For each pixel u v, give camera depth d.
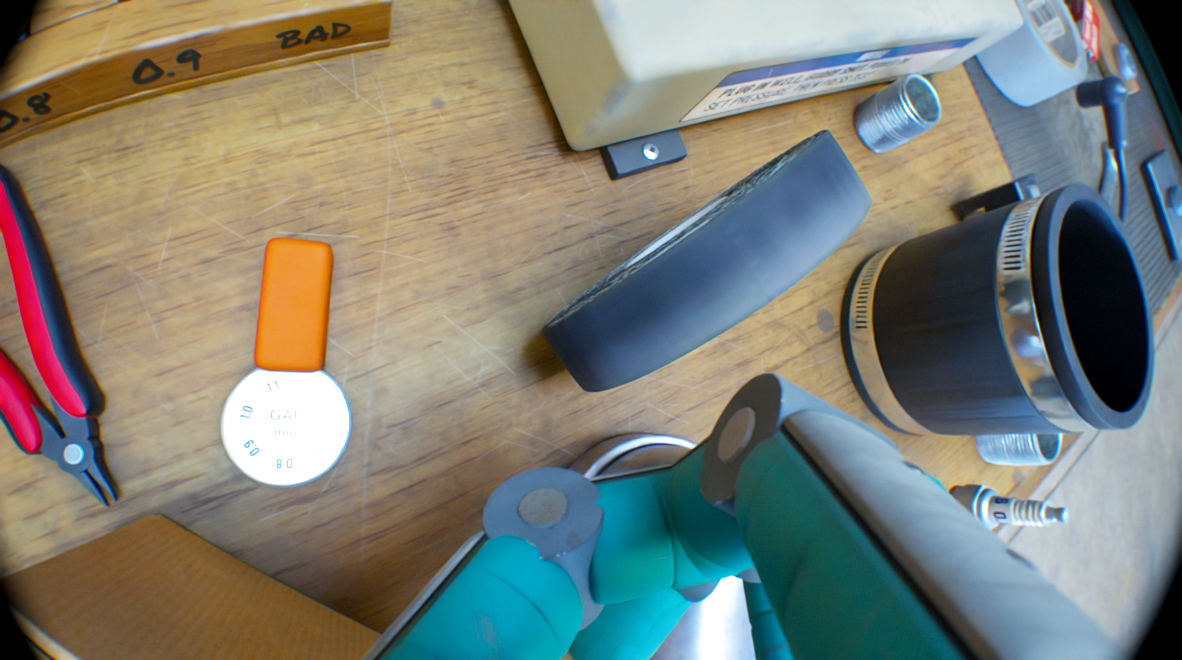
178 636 0.104
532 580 0.068
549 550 0.072
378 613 0.185
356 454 0.191
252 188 0.191
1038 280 0.191
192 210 0.182
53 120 0.164
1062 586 1.744
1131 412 0.201
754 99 0.250
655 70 0.181
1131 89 0.508
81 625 0.084
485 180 0.225
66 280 0.164
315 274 0.182
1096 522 1.888
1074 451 1.877
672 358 0.143
